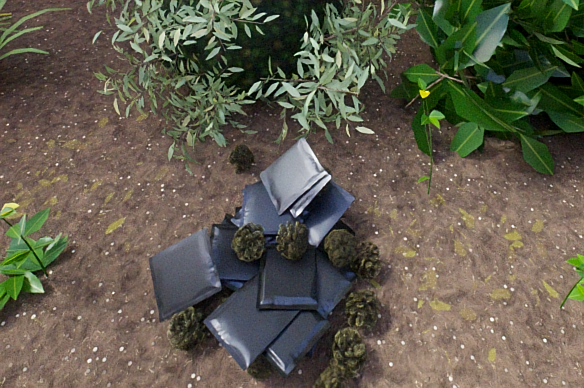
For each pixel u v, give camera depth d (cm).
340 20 105.0
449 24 113.4
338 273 76.6
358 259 82.7
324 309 71.3
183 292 71.3
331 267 77.5
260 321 66.9
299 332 66.6
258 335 65.0
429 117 90.1
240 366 61.2
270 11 108.0
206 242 74.0
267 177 88.1
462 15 95.2
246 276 74.3
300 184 84.0
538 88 107.3
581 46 89.5
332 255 76.4
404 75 122.4
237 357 62.2
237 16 105.9
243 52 106.4
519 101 103.8
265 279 72.5
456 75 110.7
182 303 70.7
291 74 112.8
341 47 94.6
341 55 115.3
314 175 84.0
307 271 75.0
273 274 73.5
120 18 113.4
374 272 79.3
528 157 100.6
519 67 106.6
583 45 88.3
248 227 79.0
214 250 76.5
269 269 74.3
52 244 81.2
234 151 100.9
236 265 75.3
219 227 80.6
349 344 69.2
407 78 120.8
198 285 71.1
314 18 106.2
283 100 110.1
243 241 74.7
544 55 105.0
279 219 81.9
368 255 83.1
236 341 64.0
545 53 105.3
